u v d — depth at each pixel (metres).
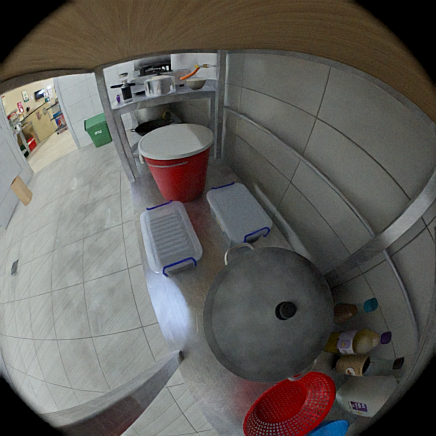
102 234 0.826
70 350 0.398
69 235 0.805
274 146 0.532
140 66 0.626
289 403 0.224
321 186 0.402
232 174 0.840
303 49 0.179
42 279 0.593
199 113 1.061
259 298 0.265
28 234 0.773
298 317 0.236
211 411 0.235
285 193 0.571
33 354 0.257
